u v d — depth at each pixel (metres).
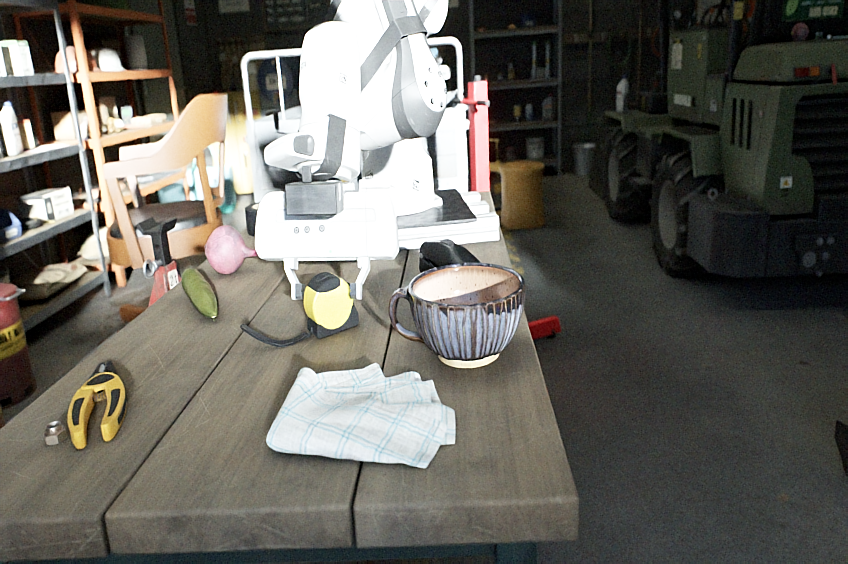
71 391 0.721
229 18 6.545
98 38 4.538
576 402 2.330
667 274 3.548
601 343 2.780
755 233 2.761
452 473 0.530
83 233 4.270
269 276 1.075
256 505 0.508
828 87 2.628
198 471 0.557
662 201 3.629
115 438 0.619
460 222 1.143
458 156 3.409
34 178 3.792
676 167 3.326
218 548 0.514
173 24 5.781
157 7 5.470
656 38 6.468
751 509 1.741
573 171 6.744
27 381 2.680
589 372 2.539
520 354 0.730
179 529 0.511
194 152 2.695
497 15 6.458
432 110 0.830
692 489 1.835
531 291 3.445
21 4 3.167
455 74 6.624
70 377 0.756
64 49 3.502
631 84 6.589
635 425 2.163
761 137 2.776
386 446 0.553
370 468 0.544
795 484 1.825
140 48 4.601
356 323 0.841
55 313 3.649
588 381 2.471
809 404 2.211
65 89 4.097
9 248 3.019
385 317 0.865
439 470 0.535
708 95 3.369
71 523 0.510
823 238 2.737
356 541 0.508
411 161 1.204
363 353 0.762
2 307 2.546
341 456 0.553
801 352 2.574
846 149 2.752
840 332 2.720
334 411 0.593
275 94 6.074
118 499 0.528
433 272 0.774
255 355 0.778
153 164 2.605
